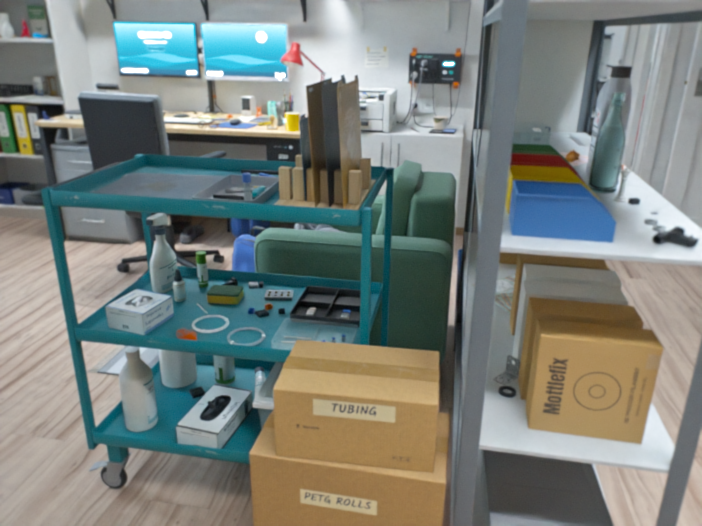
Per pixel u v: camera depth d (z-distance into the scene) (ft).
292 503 4.019
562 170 3.924
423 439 3.701
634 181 4.630
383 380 3.835
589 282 4.378
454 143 10.642
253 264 8.347
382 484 3.808
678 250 3.156
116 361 7.707
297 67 11.201
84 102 8.800
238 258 8.481
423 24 11.417
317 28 11.798
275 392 3.740
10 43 13.020
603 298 4.074
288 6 11.752
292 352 4.156
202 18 12.142
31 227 12.891
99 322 5.250
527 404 3.923
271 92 12.420
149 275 6.083
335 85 4.560
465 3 11.156
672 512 3.558
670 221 3.645
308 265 6.527
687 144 10.978
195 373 6.276
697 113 10.766
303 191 4.596
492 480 4.432
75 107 12.526
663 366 7.797
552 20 6.553
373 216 8.015
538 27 6.602
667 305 9.555
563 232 3.288
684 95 10.752
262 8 11.856
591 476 4.492
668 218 3.704
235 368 6.512
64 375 7.424
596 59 6.600
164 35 11.904
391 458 3.790
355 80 4.780
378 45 11.701
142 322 5.000
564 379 3.628
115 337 4.864
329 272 6.511
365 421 3.718
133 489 5.604
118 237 11.835
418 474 3.773
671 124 11.254
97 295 9.652
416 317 6.507
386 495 3.833
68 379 7.341
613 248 3.174
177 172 5.614
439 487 3.726
